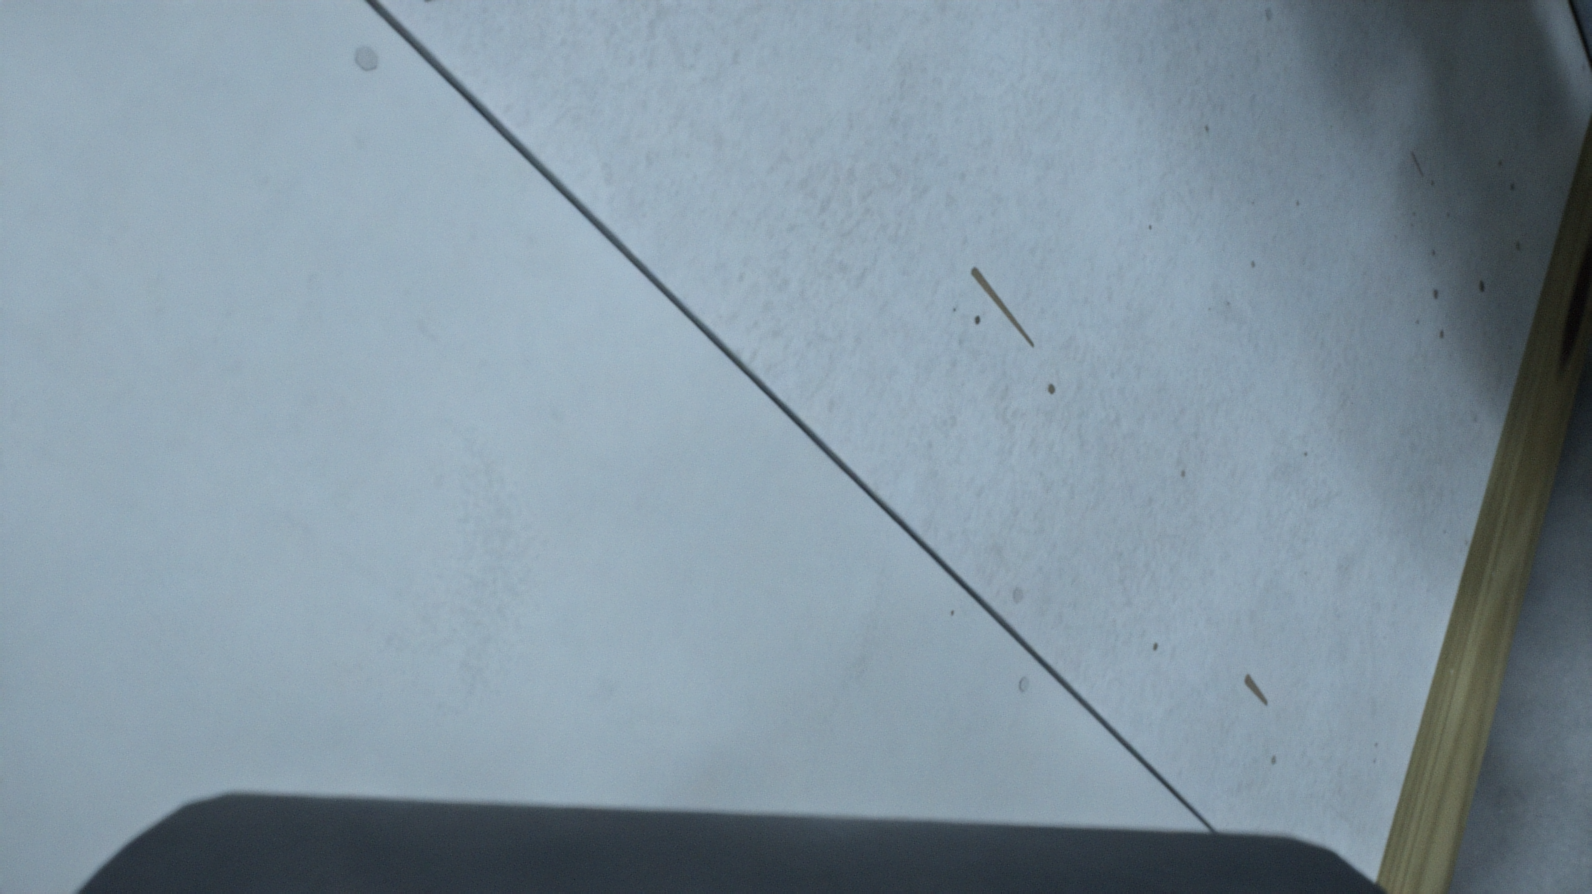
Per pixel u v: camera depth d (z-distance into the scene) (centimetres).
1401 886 94.9
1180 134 72.5
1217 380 75.6
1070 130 65.4
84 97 34.9
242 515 37.8
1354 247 87.7
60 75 34.5
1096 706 67.6
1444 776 100.2
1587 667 105.4
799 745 53.2
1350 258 87.3
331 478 39.6
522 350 44.1
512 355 43.8
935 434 58.7
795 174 52.6
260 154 38.1
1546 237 113.6
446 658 42.3
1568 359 118.8
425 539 41.8
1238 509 77.5
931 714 58.7
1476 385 103.0
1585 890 95.9
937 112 58.5
